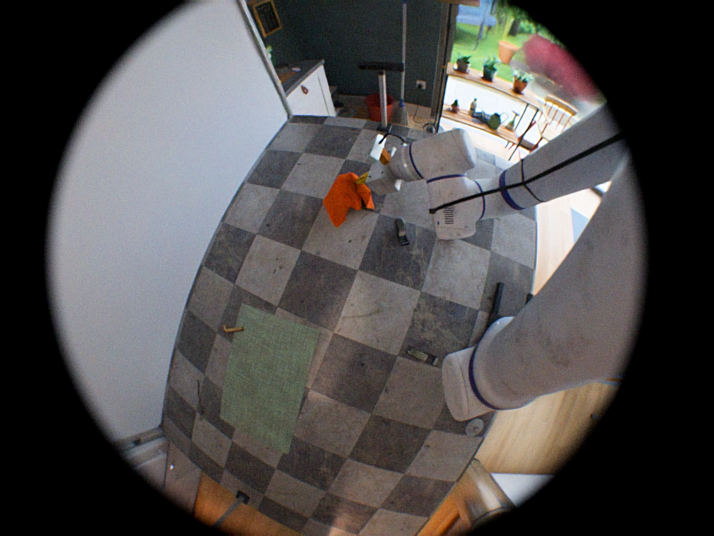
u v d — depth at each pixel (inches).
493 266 24.79
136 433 17.49
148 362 22.43
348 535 14.23
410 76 58.90
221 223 33.60
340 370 24.11
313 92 48.48
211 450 21.47
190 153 22.98
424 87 60.99
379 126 34.25
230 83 22.85
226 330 27.15
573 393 34.86
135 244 18.88
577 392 34.42
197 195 27.24
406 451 19.22
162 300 25.09
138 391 19.71
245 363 25.78
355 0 34.35
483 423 18.55
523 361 6.33
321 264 28.52
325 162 33.74
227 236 32.49
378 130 34.40
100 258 13.98
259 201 33.45
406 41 45.06
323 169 33.31
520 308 22.38
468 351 14.33
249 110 29.45
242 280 29.64
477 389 10.04
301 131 37.44
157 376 24.18
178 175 22.57
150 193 19.18
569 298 4.05
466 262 25.63
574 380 3.78
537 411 37.09
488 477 26.64
